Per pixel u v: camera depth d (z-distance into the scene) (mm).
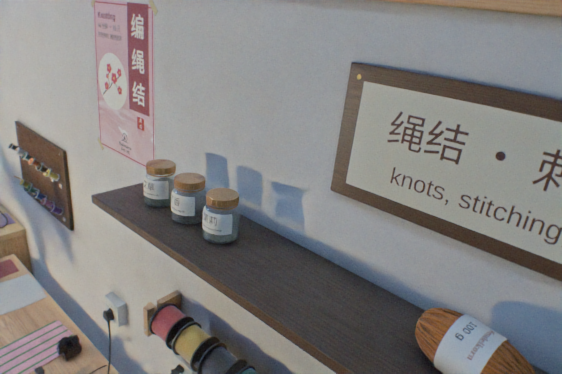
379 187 645
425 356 557
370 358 543
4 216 2015
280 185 800
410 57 581
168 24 910
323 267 733
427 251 631
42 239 1819
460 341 492
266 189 828
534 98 483
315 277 701
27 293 1681
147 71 1001
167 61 942
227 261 717
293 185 778
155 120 1027
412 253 648
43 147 1524
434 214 597
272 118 774
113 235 1330
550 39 469
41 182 1622
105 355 1634
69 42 1236
